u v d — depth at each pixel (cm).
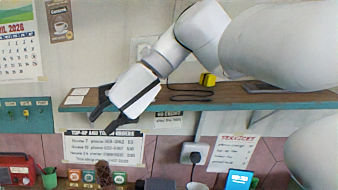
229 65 34.7
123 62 85.3
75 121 103.4
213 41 44.2
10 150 123.1
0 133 119.0
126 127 98.1
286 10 26.3
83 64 89.7
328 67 22.7
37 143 115.7
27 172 112.1
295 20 24.2
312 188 22.0
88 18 81.1
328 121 21.8
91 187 108.9
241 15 32.5
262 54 27.1
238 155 90.9
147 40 77.0
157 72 54.8
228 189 87.8
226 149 91.0
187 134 92.5
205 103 65.6
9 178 117.1
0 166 114.3
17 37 91.0
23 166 110.9
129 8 76.3
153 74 54.1
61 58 90.8
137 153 102.7
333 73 23.0
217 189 100.1
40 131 109.9
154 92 57.5
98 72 89.7
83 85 93.9
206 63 48.0
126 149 103.2
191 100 67.9
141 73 54.8
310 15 23.2
